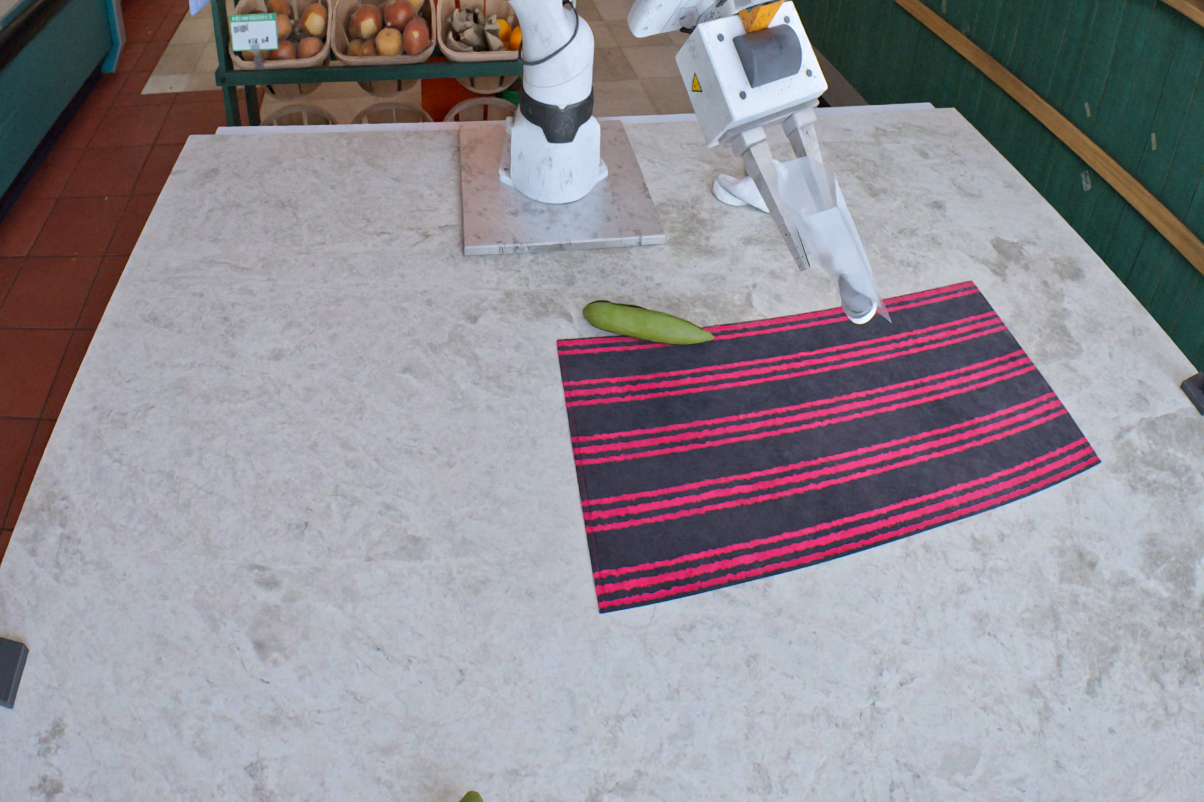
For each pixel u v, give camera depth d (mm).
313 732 498
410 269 1011
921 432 766
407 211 1122
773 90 578
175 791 431
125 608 559
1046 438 733
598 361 879
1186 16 1219
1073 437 727
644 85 3238
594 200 1138
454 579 635
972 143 1333
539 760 494
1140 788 363
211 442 739
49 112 2417
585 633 593
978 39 1985
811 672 547
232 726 490
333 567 634
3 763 400
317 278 983
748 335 915
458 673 557
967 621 563
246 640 559
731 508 701
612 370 867
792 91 583
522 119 1131
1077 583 567
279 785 455
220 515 665
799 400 821
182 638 548
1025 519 647
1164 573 542
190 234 1039
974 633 551
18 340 1751
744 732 508
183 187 1136
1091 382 798
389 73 2070
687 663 565
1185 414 718
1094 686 468
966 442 746
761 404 819
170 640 544
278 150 1245
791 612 600
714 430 789
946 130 1375
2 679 455
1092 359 833
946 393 813
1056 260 1020
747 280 1009
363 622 590
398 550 657
